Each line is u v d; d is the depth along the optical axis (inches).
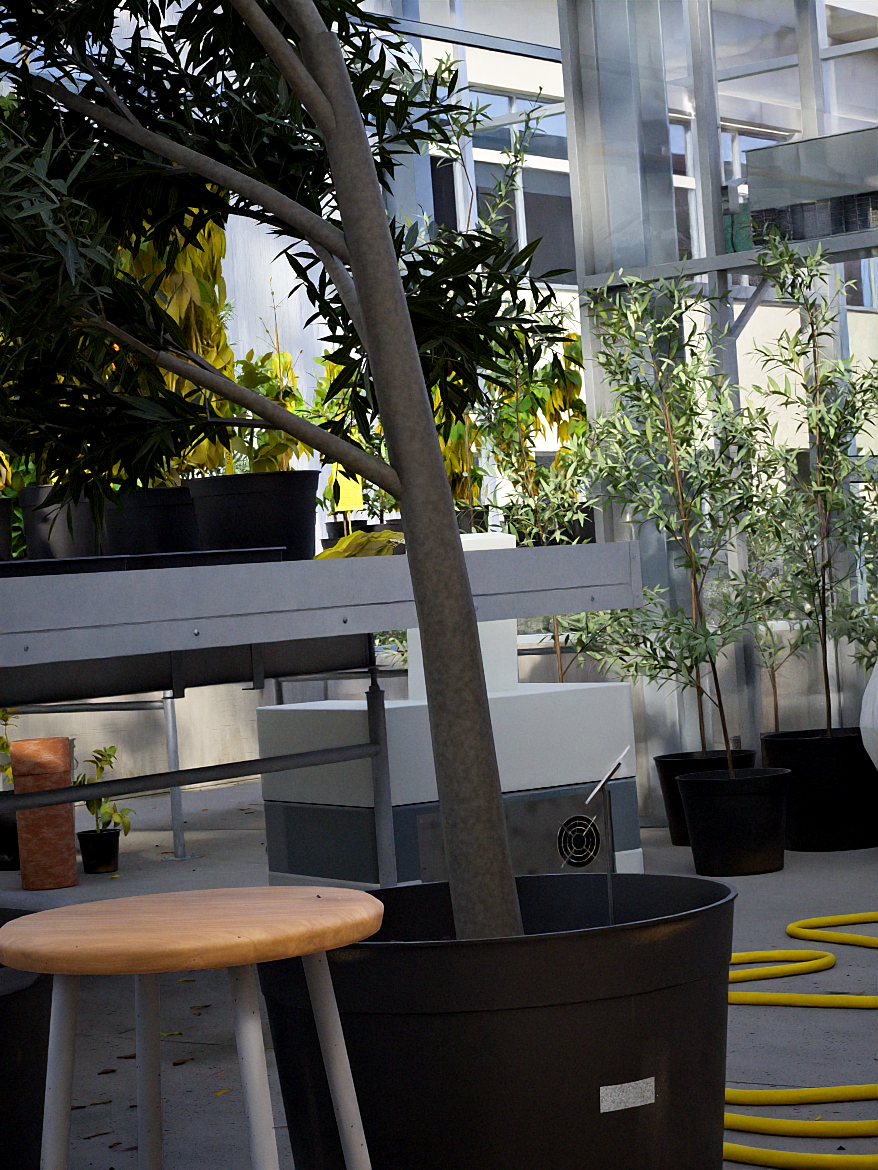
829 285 337.38
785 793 249.94
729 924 103.36
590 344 298.86
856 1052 156.82
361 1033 98.37
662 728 298.19
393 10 461.31
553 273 121.48
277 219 115.25
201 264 203.24
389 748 218.50
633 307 249.78
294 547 177.10
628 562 195.59
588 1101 97.58
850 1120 138.24
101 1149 144.52
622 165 298.12
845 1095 142.77
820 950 198.00
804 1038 162.55
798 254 270.29
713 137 289.07
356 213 104.73
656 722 298.66
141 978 88.07
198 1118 151.18
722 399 274.64
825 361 262.79
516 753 225.00
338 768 222.80
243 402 103.21
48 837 279.39
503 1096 97.00
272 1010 103.09
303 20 105.35
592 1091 97.61
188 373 102.58
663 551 297.04
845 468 270.32
